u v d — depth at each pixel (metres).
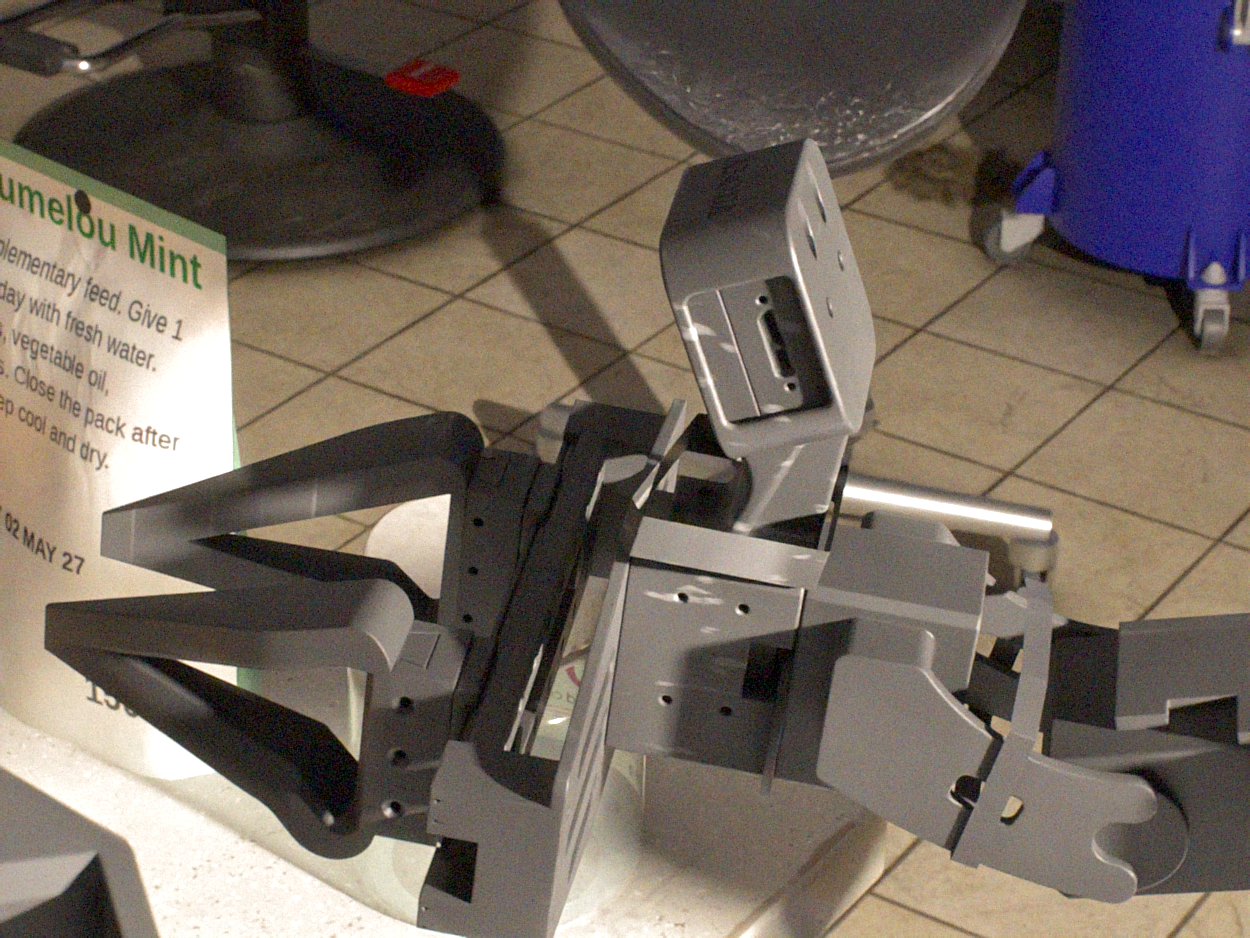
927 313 3.107
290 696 1.049
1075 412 2.933
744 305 0.565
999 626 0.642
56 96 3.542
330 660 0.590
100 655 0.621
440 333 3.048
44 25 3.729
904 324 3.085
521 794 0.562
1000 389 2.970
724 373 0.572
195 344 0.938
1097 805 0.597
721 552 0.591
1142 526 2.751
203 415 0.946
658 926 0.945
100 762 1.013
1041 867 0.606
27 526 0.997
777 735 0.611
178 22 3.085
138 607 0.614
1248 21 2.884
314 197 3.233
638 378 2.975
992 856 0.607
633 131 3.488
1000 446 2.873
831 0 2.302
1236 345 3.060
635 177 3.379
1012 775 0.596
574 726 0.567
